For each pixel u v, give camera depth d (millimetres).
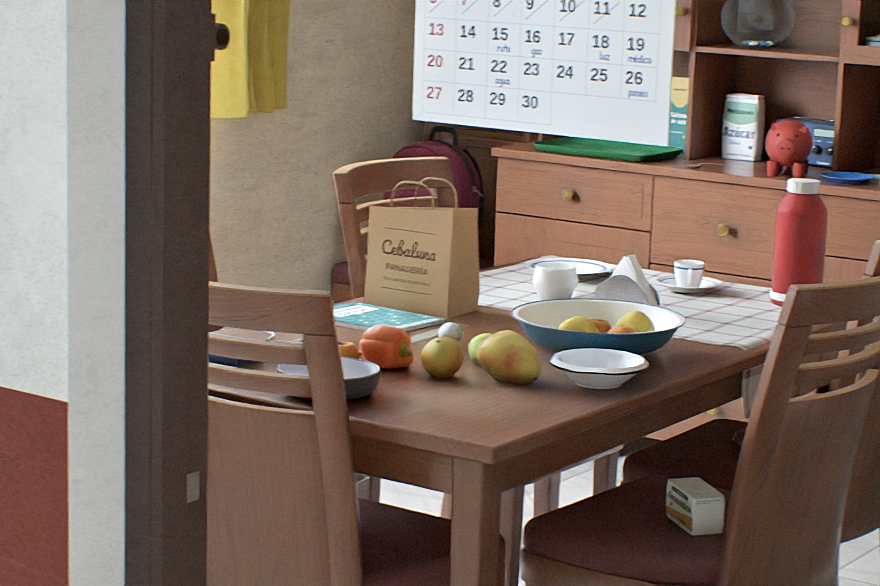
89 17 1771
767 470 3303
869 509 3904
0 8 1797
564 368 3396
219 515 3246
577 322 3621
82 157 1787
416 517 3561
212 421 3177
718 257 5439
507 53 1494
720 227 5390
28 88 1790
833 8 5603
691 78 5602
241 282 5753
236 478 3193
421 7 1532
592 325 3632
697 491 3519
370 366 3372
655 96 1428
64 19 1754
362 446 3250
